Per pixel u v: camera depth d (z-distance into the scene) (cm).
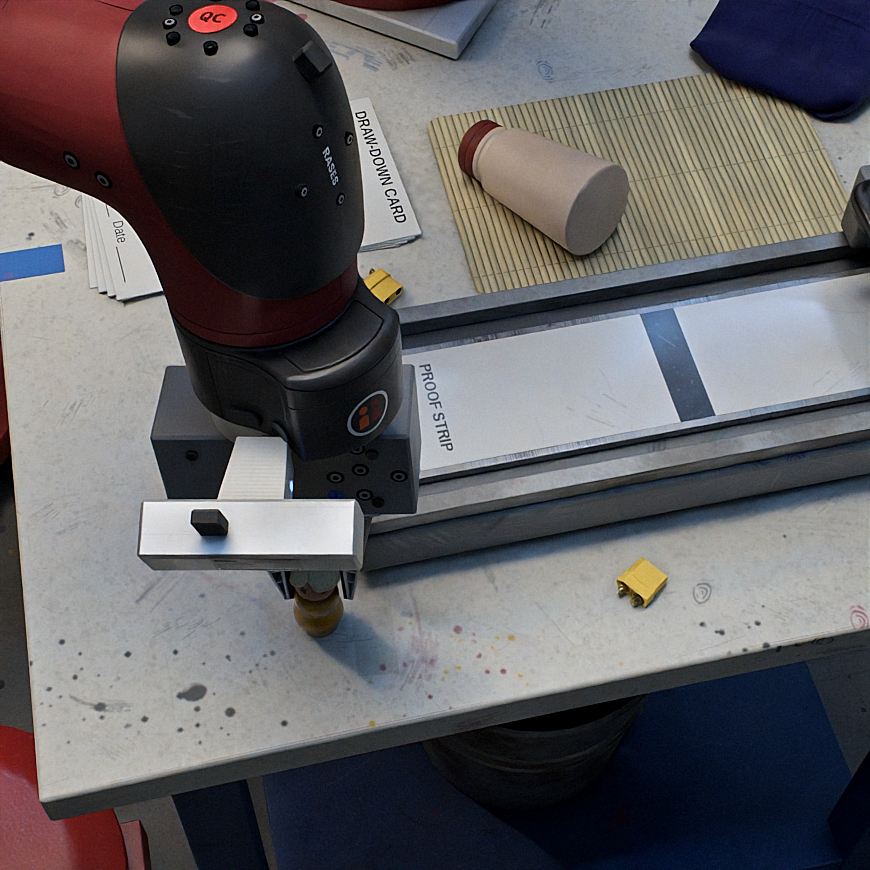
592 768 143.1
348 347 62.6
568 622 84.3
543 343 89.3
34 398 92.3
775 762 151.8
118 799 80.2
